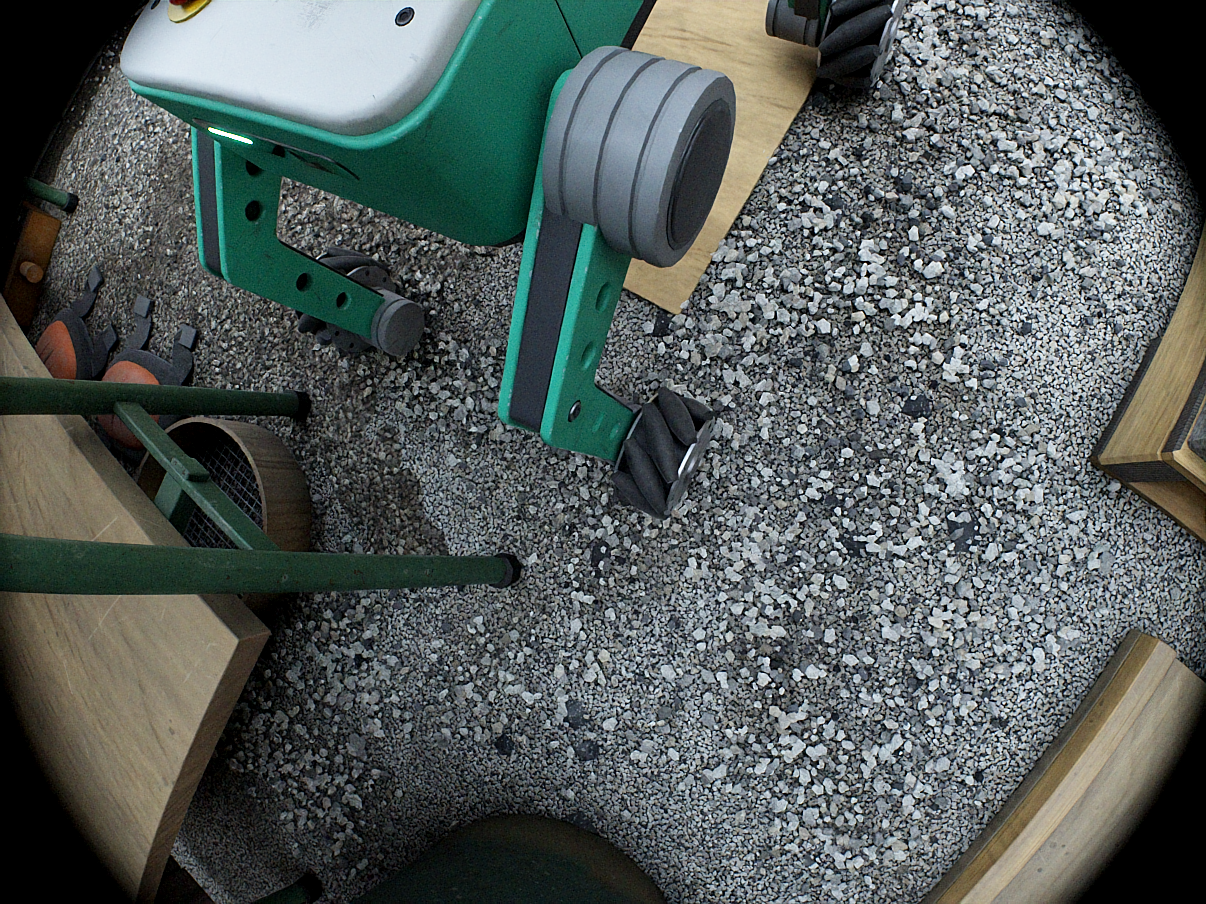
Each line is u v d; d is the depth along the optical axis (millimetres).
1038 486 473
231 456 717
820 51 468
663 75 223
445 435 637
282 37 205
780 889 512
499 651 606
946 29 509
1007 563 483
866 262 529
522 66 227
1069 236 479
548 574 596
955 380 497
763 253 551
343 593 663
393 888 435
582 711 577
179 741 340
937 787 485
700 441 474
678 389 562
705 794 543
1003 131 497
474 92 210
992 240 492
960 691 486
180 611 343
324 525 675
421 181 231
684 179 236
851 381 528
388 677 635
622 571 575
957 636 485
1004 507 486
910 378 514
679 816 547
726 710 543
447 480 634
